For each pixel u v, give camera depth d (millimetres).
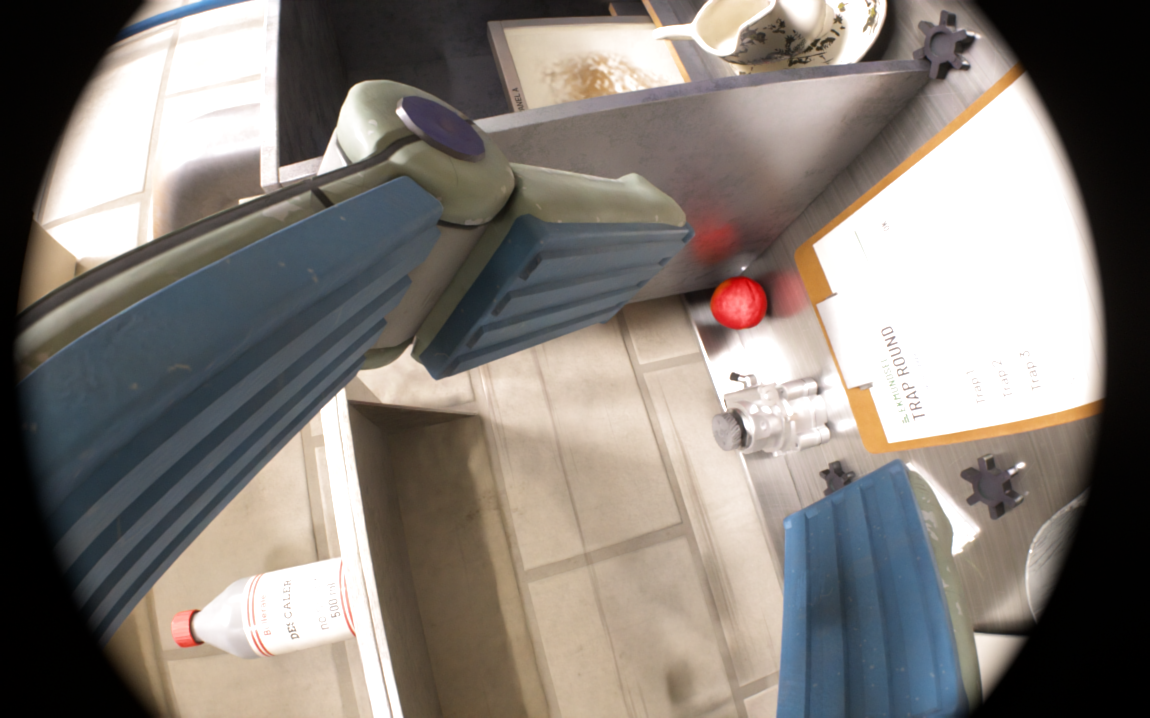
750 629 539
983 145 286
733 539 572
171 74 685
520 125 278
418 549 521
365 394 475
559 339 624
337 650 476
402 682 350
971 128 291
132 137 638
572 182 50
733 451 608
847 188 421
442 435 565
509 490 554
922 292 364
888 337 407
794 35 356
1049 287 263
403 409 462
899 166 359
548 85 559
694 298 654
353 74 659
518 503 551
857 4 344
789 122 334
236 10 748
